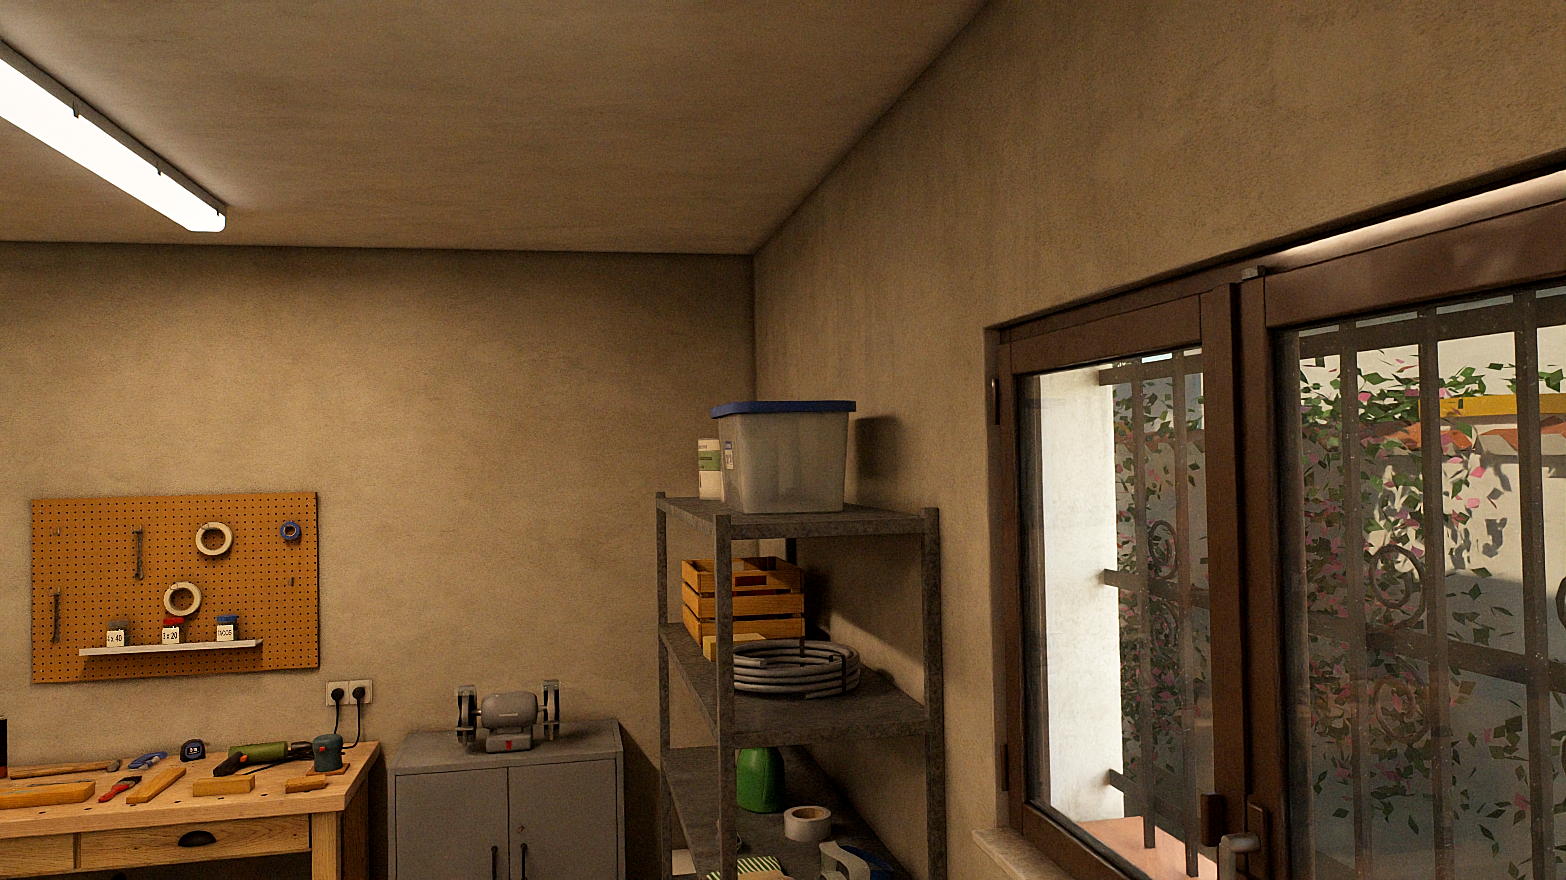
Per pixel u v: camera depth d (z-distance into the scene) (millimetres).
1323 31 1037
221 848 3204
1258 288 1159
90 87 2174
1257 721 1172
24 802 3154
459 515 3908
